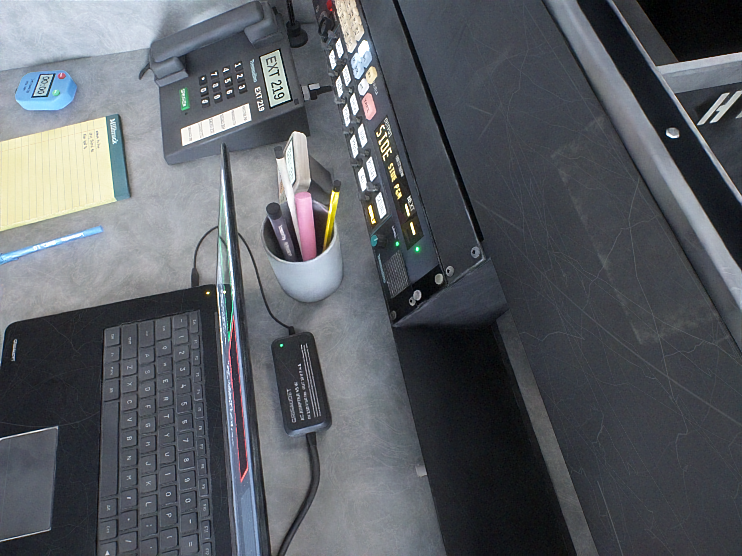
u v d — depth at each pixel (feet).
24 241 2.000
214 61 2.257
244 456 1.026
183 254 1.964
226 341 1.410
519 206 1.146
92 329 1.781
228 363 1.375
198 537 1.484
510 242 1.161
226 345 1.420
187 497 1.531
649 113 0.923
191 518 1.505
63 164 2.140
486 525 1.365
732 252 0.791
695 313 0.818
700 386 0.804
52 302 1.879
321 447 1.632
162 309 1.812
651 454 0.860
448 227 1.334
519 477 1.516
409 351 1.521
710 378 0.793
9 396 1.677
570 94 1.053
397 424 1.662
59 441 1.610
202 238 1.984
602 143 0.982
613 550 0.904
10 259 1.950
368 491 1.571
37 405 1.662
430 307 1.442
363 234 1.993
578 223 1.014
